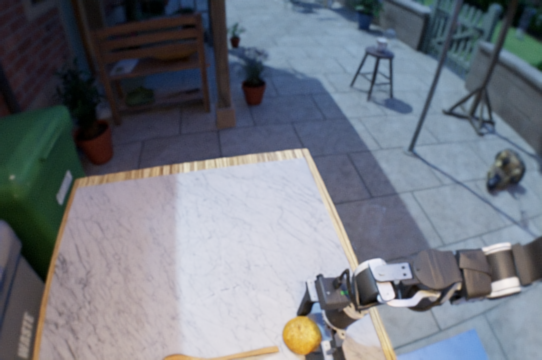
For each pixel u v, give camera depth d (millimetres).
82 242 671
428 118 2628
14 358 545
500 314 1303
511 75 2500
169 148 2203
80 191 791
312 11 5338
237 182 830
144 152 2170
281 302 592
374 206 1842
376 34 4454
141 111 2583
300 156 916
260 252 676
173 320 555
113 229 704
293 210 765
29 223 831
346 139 2324
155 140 2273
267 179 841
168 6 5766
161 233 703
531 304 1320
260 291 609
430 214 1803
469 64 3184
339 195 1902
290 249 683
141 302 577
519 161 1890
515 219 1772
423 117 1993
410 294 419
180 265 644
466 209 1835
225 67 2049
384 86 3044
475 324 1279
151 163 2083
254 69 2392
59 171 983
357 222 1753
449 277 371
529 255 369
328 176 2021
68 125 1026
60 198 984
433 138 2398
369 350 520
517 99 2496
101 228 704
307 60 3441
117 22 3425
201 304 583
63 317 532
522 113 2470
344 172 2054
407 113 2667
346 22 4864
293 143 2266
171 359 494
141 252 662
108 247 666
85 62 3046
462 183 2014
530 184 2037
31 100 1541
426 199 1894
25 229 849
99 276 610
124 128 2396
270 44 3819
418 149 2276
